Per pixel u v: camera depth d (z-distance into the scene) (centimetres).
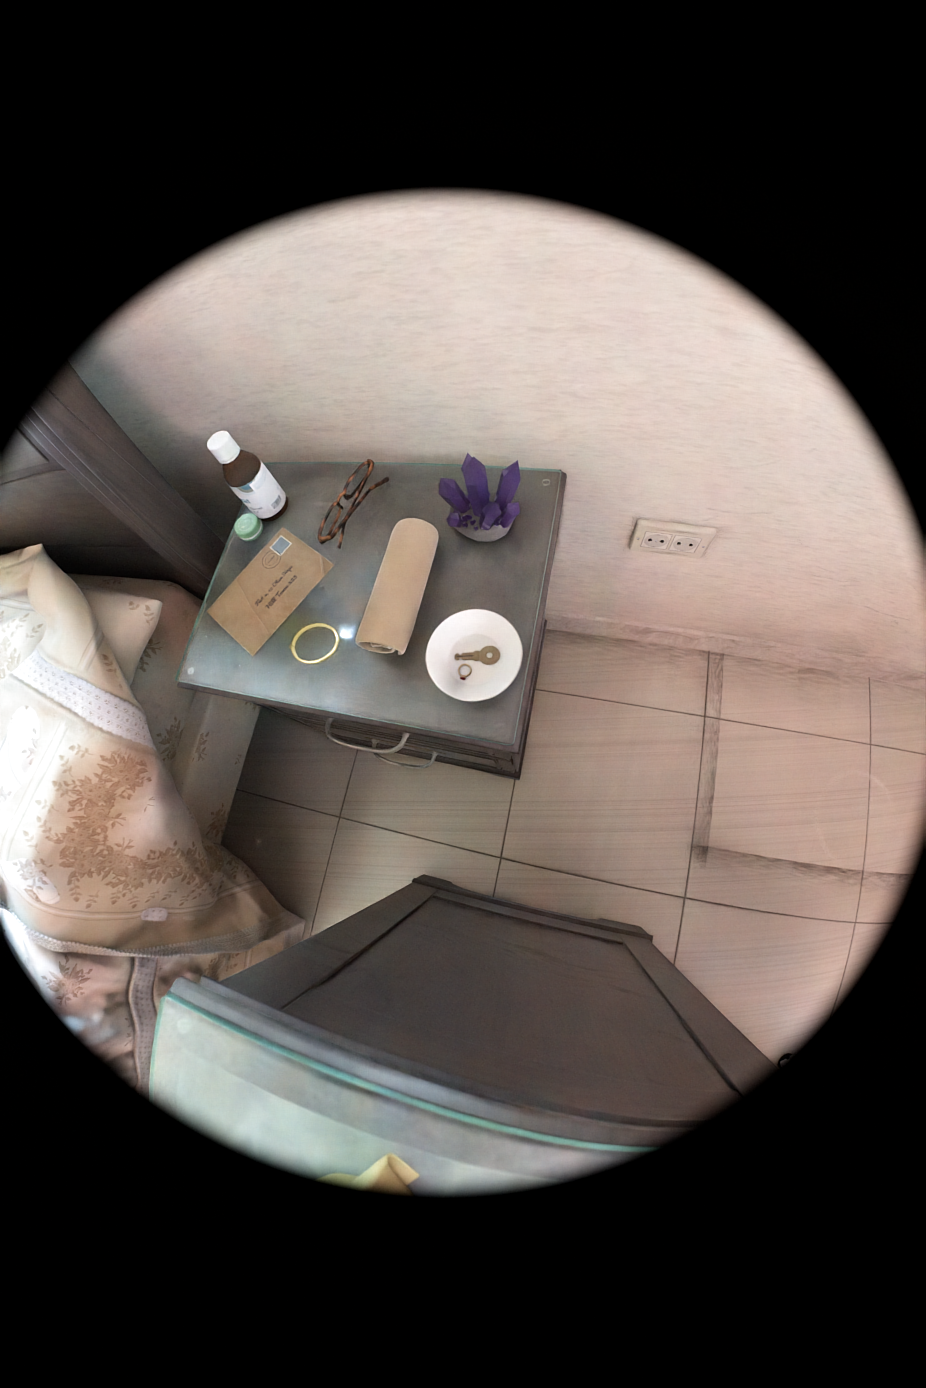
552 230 31.1
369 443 63.0
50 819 52.7
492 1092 24.1
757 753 92.6
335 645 53.6
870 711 89.6
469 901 82.6
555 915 83.7
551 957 59.0
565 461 58.3
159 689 75.0
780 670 96.3
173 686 78.1
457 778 103.8
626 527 68.4
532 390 48.7
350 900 100.6
